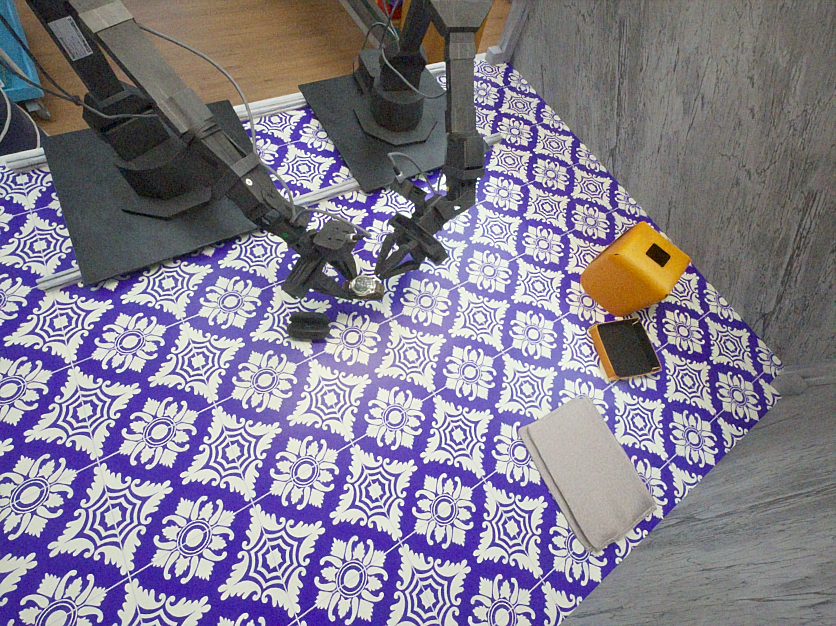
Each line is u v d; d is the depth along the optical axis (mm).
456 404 622
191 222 649
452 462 582
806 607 359
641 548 566
